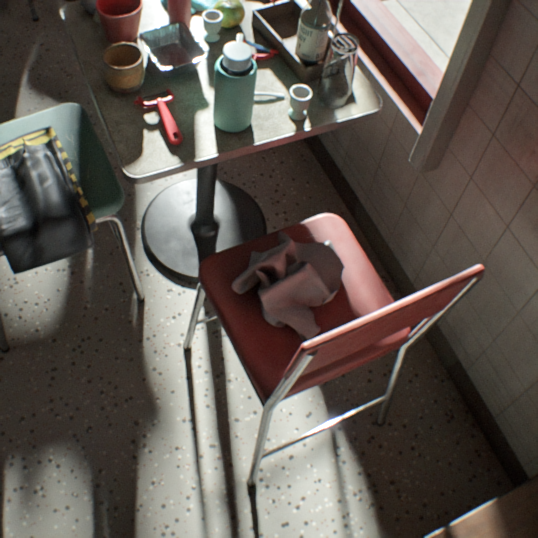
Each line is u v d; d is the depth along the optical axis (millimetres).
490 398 1679
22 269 1527
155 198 2180
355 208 2155
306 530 1585
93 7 1572
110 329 1904
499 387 1627
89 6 1573
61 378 1803
